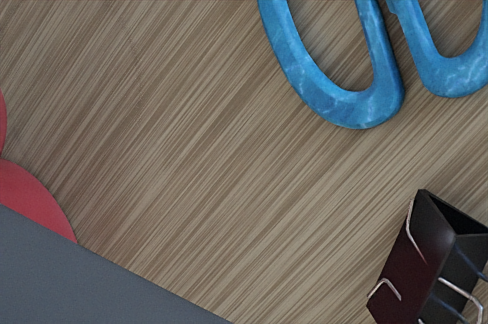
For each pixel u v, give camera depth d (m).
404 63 0.242
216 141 0.276
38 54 0.312
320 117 0.257
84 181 0.307
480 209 0.235
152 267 0.295
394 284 0.243
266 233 0.271
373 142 0.249
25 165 0.321
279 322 0.272
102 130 0.300
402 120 0.244
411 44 0.234
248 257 0.275
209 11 0.272
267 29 0.256
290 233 0.266
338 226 0.258
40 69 0.312
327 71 0.254
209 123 0.277
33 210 0.304
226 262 0.280
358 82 0.249
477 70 0.225
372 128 0.249
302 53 0.253
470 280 0.235
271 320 0.273
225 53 0.271
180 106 0.282
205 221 0.282
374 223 0.252
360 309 0.257
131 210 0.297
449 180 0.239
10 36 0.318
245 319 0.278
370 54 0.241
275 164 0.266
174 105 0.283
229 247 0.278
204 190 0.281
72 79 0.305
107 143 0.299
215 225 0.280
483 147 0.233
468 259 0.230
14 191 0.305
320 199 0.260
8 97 0.322
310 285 0.265
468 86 0.227
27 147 0.320
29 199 0.306
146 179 0.292
